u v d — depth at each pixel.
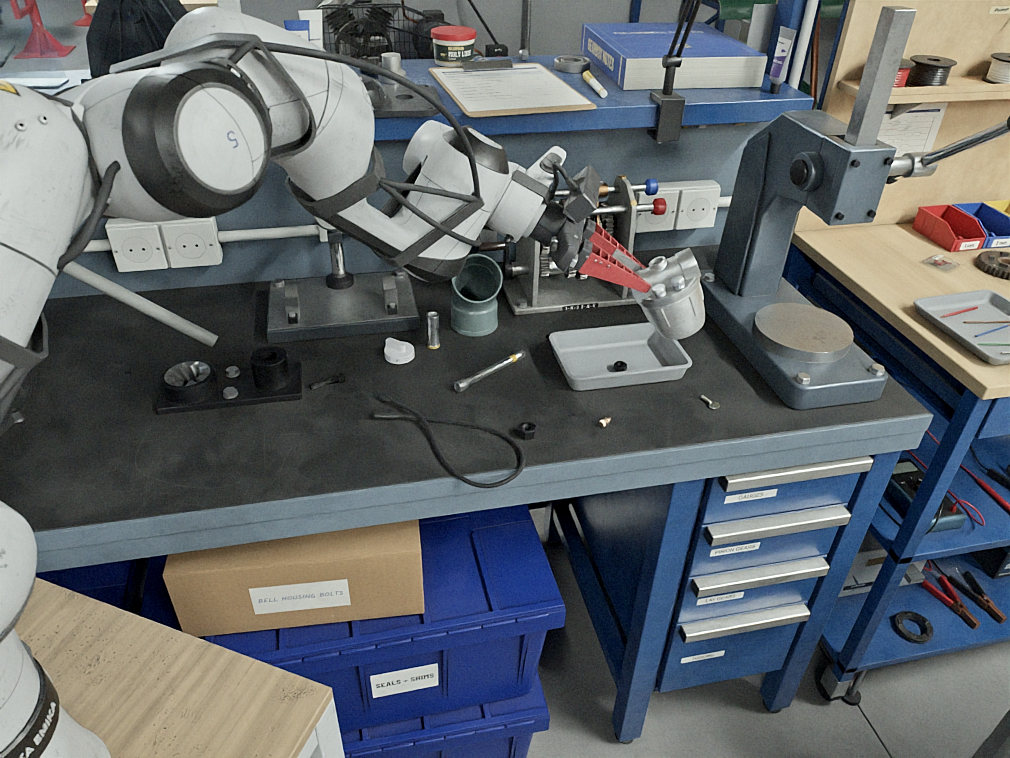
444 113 0.716
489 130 1.273
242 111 0.528
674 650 1.435
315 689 0.738
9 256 0.465
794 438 1.127
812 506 1.268
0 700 0.530
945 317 1.325
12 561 0.428
